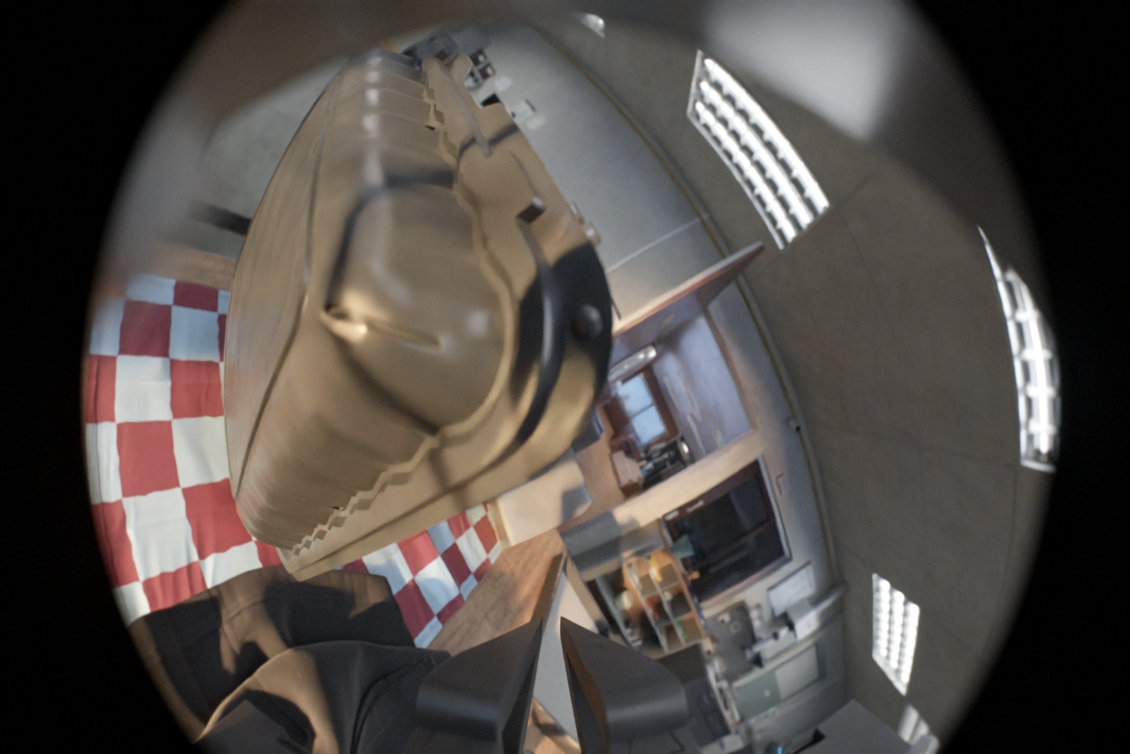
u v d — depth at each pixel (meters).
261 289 0.056
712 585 2.205
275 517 0.070
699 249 2.101
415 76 0.080
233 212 0.522
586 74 2.199
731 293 2.057
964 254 0.302
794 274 1.404
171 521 0.053
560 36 2.174
